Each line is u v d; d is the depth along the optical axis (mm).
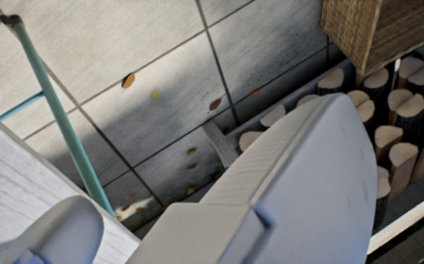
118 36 1202
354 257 68
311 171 62
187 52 1376
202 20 1317
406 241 1726
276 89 1773
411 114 1553
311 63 1768
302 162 61
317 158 64
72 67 1198
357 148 75
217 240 52
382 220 1682
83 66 1214
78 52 1174
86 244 162
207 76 1504
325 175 64
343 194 67
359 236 70
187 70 1433
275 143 66
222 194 62
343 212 66
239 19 1388
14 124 1234
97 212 174
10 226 299
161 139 1622
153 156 1673
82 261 159
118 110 1403
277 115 1661
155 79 1389
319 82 1690
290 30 1553
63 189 300
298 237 57
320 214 61
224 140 1635
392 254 1715
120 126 1461
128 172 1663
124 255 412
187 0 1233
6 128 251
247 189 59
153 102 1459
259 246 54
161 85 1422
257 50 1540
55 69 1175
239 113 1761
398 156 1493
